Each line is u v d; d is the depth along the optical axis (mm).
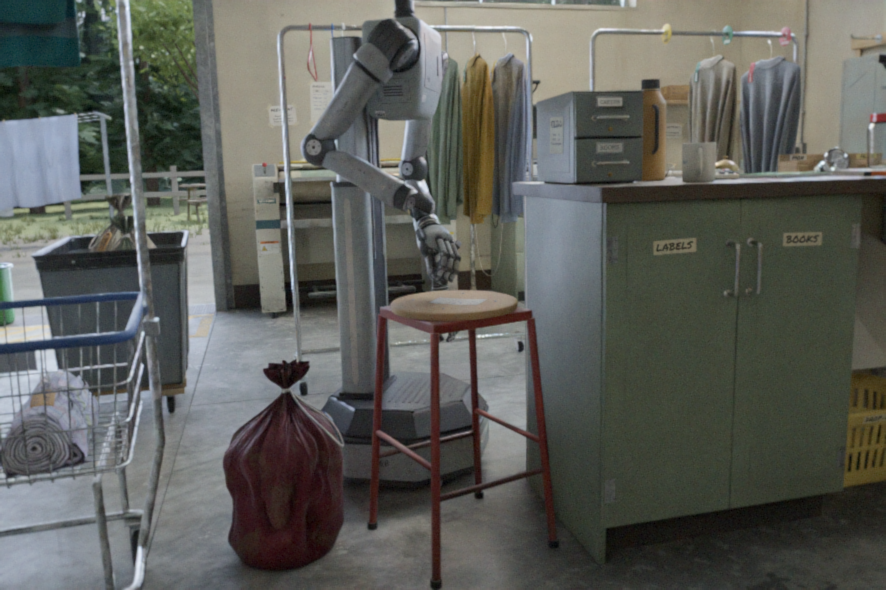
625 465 1788
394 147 5557
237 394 3337
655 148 1938
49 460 1402
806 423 1894
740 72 6114
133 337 1423
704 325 1780
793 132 3710
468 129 3515
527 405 2286
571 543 1947
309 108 5373
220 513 2175
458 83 3257
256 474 1801
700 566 1813
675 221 1723
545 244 2052
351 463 2254
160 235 3644
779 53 5637
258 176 4847
